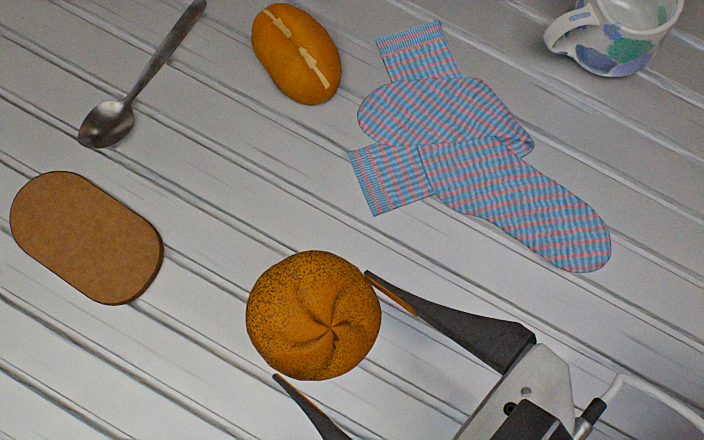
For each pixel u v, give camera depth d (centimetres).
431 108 73.6
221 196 72.8
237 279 71.2
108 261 70.4
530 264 71.7
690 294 71.2
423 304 49.4
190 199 73.9
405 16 76.5
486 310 70.8
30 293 70.8
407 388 70.5
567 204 72.4
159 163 73.4
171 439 68.3
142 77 74.9
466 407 69.1
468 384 69.5
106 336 70.1
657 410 69.1
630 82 75.3
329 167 73.4
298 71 70.6
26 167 74.4
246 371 70.3
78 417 68.7
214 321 70.4
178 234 72.0
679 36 77.3
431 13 76.6
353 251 71.8
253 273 71.3
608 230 72.1
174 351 69.9
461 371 69.7
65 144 73.7
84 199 71.5
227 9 76.6
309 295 48.0
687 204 72.9
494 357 46.2
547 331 71.6
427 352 70.0
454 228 72.3
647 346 70.2
